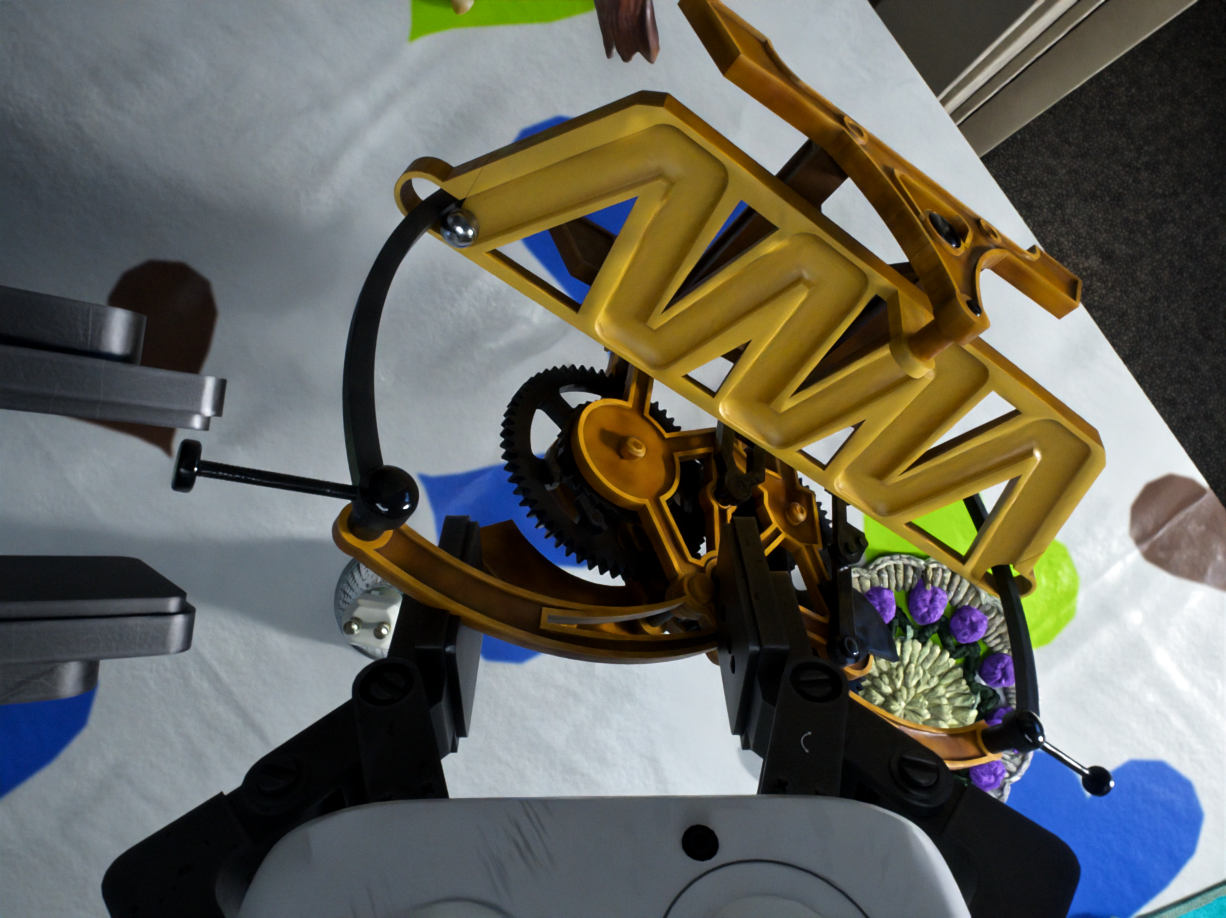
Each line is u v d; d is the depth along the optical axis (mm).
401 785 123
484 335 320
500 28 322
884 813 116
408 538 153
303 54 316
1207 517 344
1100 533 340
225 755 310
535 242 322
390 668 144
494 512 320
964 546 335
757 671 150
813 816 114
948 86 477
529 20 323
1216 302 1194
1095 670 339
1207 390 1191
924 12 453
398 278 318
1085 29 545
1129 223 1184
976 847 126
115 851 307
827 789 125
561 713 321
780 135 331
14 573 101
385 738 130
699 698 325
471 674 166
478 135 321
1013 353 338
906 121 335
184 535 310
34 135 307
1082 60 564
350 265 316
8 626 87
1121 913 339
